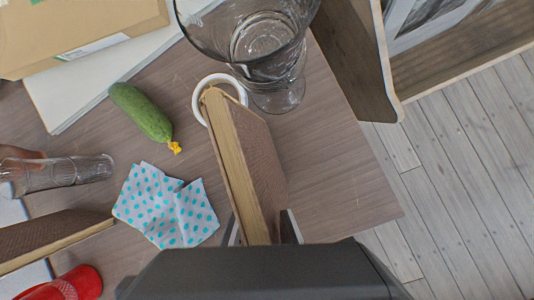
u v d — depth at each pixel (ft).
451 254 3.443
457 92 3.402
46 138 1.258
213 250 0.255
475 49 1.790
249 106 1.022
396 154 3.583
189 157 1.084
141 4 1.001
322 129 0.959
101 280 1.195
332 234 0.956
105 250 1.188
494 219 3.328
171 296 0.191
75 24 1.074
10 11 1.154
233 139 0.404
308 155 0.972
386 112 1.501
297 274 0.216
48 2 1.105
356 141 0.932
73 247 1.230
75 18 1.074
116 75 1.131
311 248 0.258
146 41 1.095
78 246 1.223
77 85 1.180
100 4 1.044
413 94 1.438
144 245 1.140
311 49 0.964
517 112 3.255
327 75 0.952
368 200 0.925
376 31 1.181
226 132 0.406
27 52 1.135
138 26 1.031
